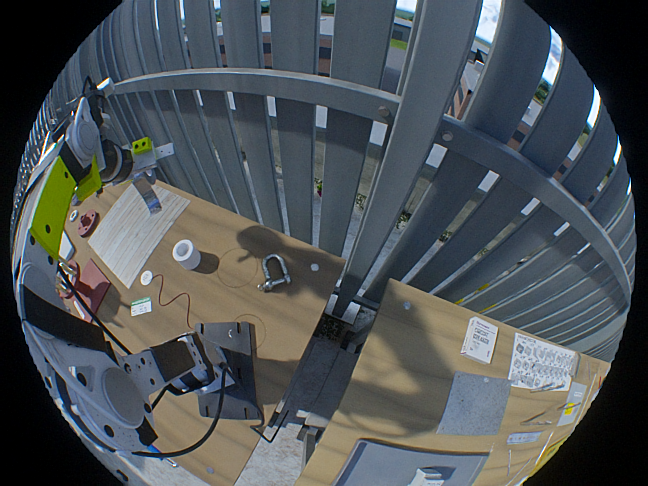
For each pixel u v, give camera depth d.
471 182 0.394
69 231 0.548
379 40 0.259
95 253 0.517
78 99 0.131
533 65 0.159
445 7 0.128
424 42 0.179
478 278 0.615
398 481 0.293
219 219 0.599
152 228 0.574
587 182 0.220
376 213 0.461
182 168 0.837
